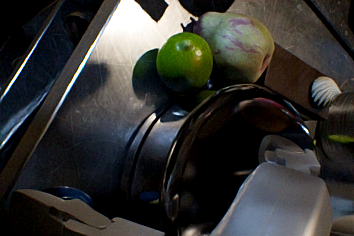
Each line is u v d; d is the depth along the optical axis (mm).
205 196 336
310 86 488
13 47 989
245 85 373
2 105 642
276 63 453
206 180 337
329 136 549
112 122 380
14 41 991
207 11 452
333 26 594
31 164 336
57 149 349
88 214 172
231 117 356
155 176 327
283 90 459
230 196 353
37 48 677
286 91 462
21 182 331
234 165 356
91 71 369
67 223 161
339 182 589
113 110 381
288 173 178
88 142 366
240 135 362
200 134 335
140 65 400
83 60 367
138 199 342
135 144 376
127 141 389
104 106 376
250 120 370
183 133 329
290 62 468
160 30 415
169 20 422
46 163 343
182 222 322
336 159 566
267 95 385
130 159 371
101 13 407
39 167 340
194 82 380
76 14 656
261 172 176
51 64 690
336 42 596
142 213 337
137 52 398
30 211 180
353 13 624
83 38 406
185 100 372
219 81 423
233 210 153
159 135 348
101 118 374
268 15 511
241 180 361
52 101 367
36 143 339
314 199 158
